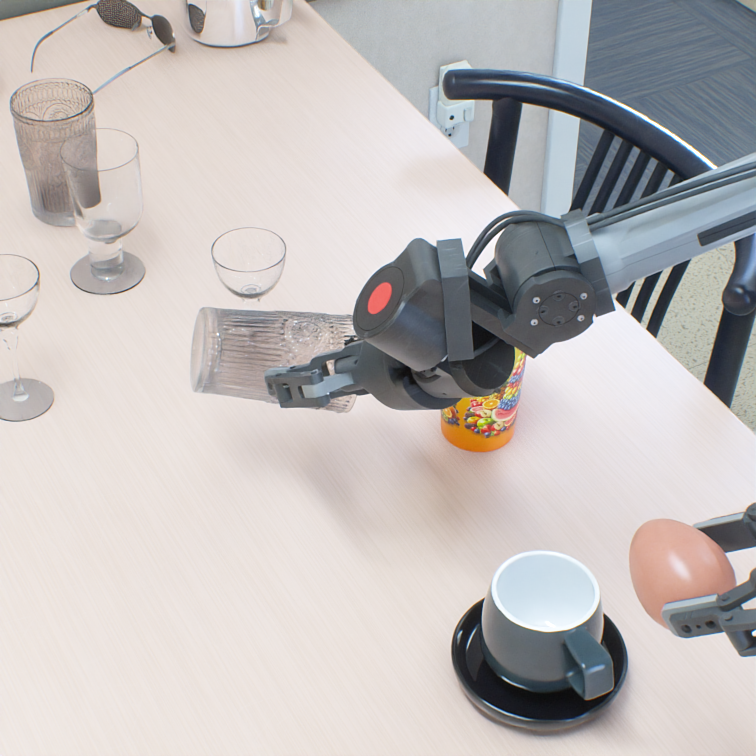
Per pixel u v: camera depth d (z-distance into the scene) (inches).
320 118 74.01
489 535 55.07
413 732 49.12
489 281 46.54
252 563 54.06
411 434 58.69
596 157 71.11
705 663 51.15
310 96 75.36
